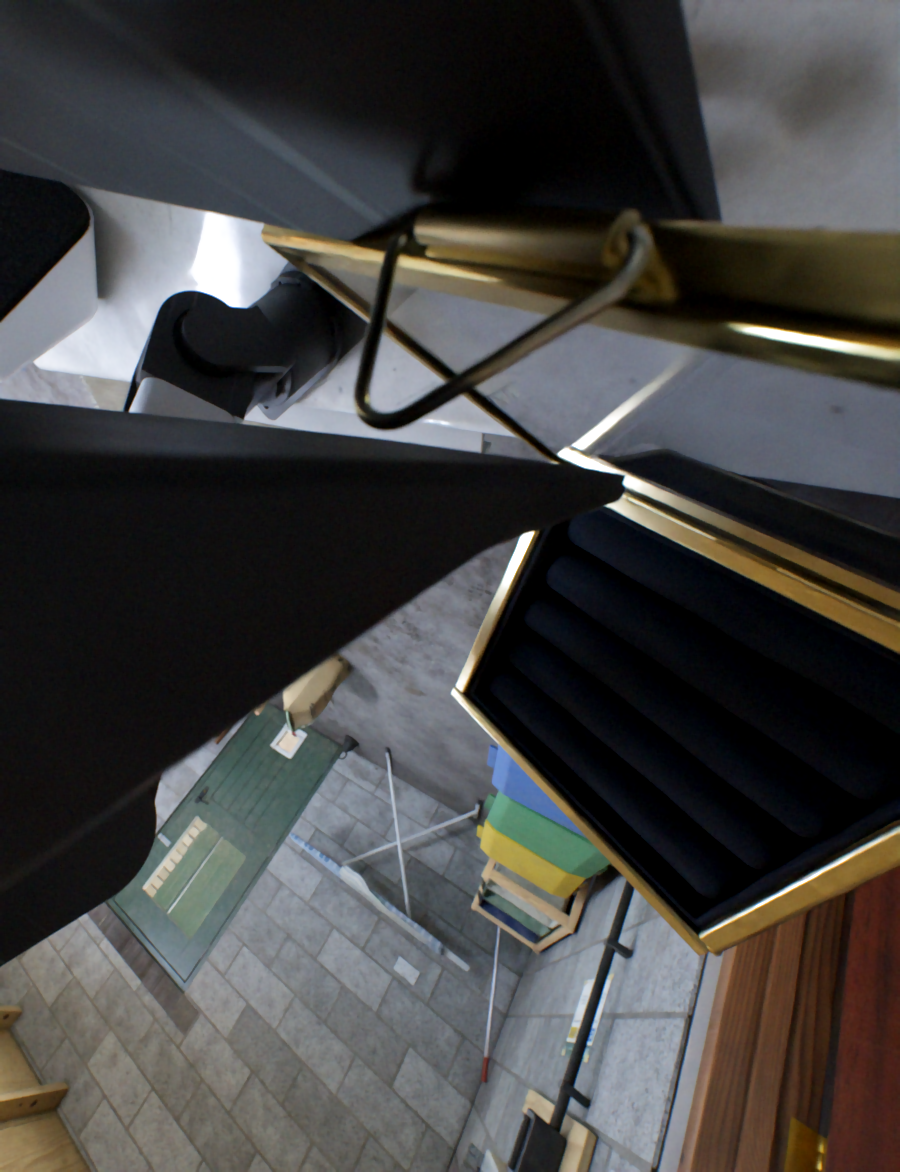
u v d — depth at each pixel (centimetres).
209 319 26.9
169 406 26.1
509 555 150.9
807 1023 74.2
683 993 84.7
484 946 298.3
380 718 312.7
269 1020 300.2
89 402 247.0
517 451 124.7
